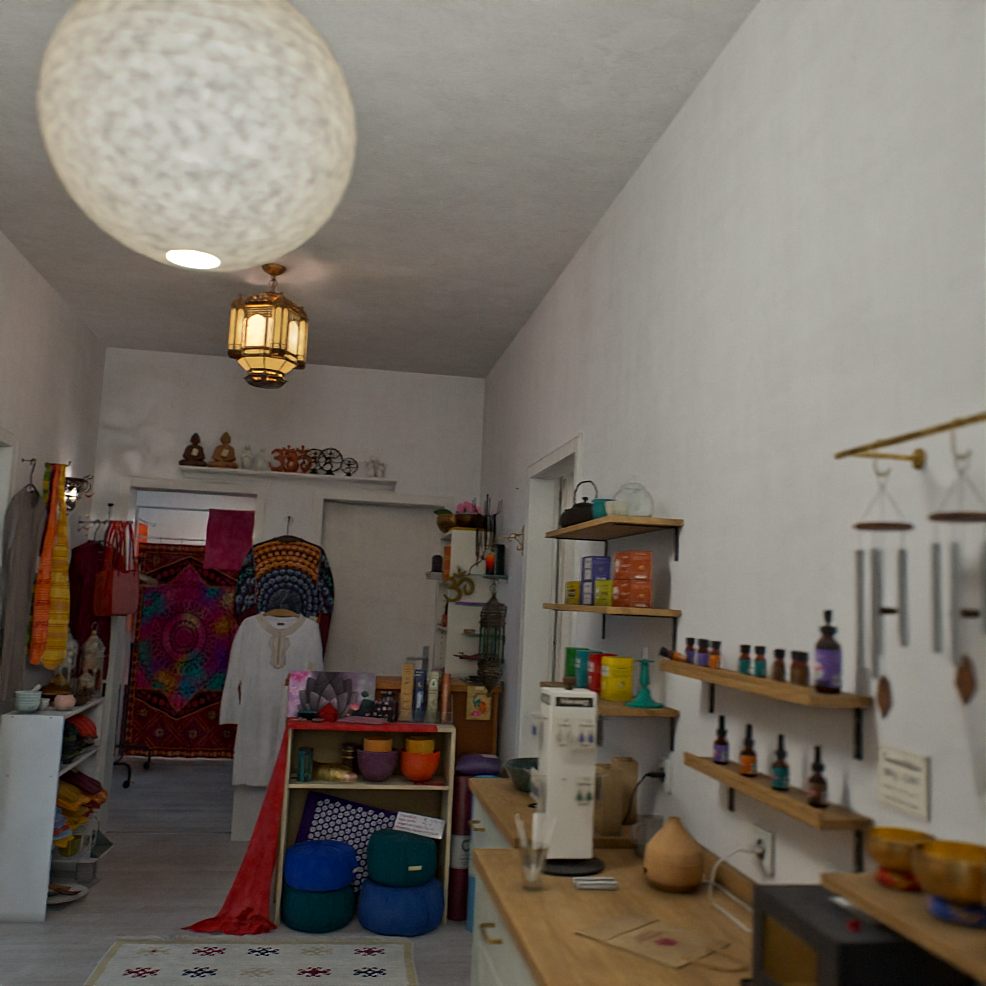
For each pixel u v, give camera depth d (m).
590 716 2.195
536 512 4.508
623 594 2.571
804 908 1.360
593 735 2.174
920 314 1.544
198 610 8.429
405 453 6.117
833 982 1.228
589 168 3.170
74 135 1.522
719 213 2.422
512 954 1.897
